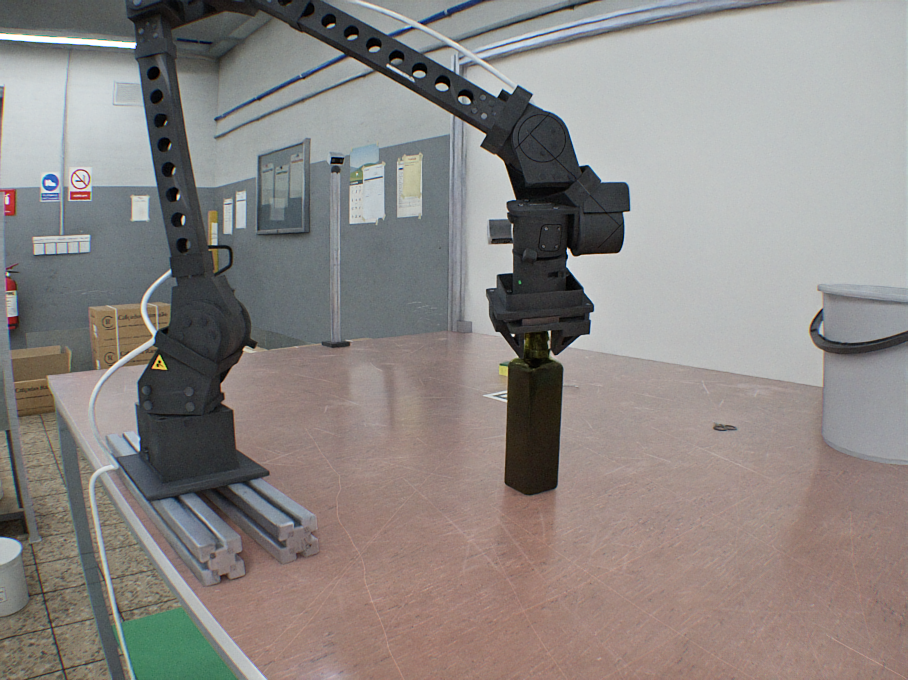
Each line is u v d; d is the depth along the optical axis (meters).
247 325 0.667
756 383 1.295
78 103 4.359
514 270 0.651
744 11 1.273
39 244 4.311
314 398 1.151
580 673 0.384
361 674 0.383
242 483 0.637
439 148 2.959
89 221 4.583
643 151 1.539
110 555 2.162
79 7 4.194
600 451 0.864
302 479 0.745
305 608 0.463
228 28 4.974
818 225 1.222
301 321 4.169
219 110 5.158
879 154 1.095
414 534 0.606
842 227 1.181
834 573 0.482
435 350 1.703
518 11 2.494
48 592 1.819
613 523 0.628
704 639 0.412
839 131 1.156
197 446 0.612
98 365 4.274
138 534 0.610
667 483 0.736
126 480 0.673
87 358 4.694
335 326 1.742
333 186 1.689
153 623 1.418
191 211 0.599
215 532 0.506
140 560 2.159
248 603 0.463
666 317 1.538
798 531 0.577
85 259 4.600
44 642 1.539
